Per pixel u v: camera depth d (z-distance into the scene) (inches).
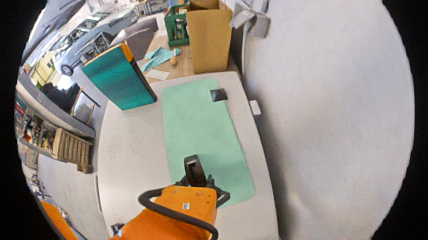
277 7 8.31
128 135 12.24
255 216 8.43
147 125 13.03
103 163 9.98
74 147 25.30
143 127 12.88
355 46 2.51
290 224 9.05
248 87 22.83
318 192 6.40
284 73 11.38
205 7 18.92
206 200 5.47
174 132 12.63
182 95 15.01
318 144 7.50
